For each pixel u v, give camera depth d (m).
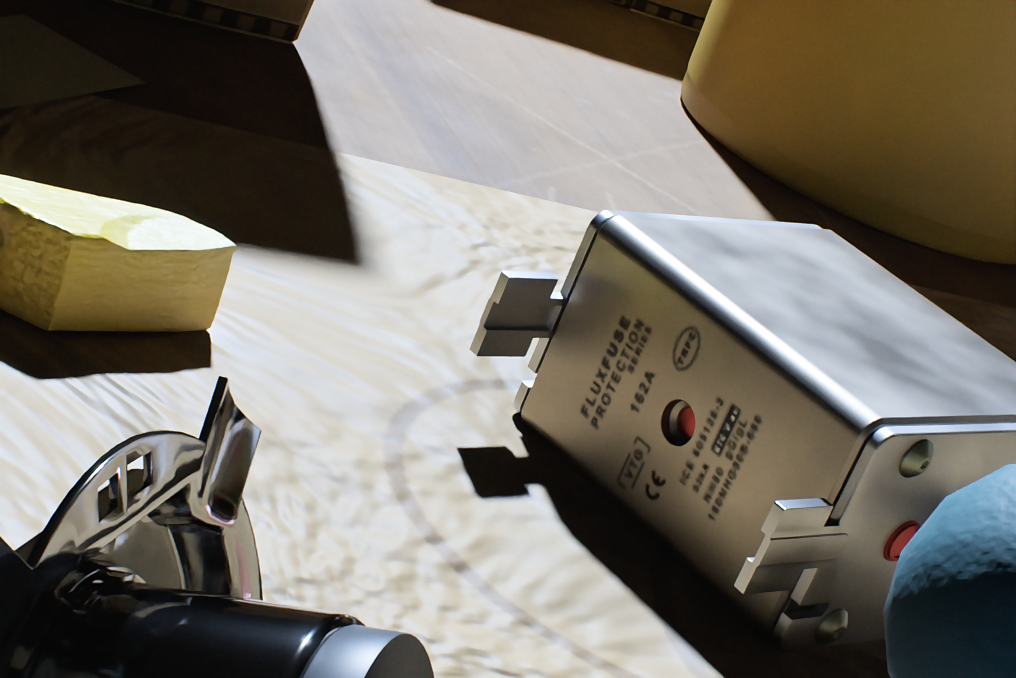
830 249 0.293
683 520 0.262
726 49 0.432
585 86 0.435
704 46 0.442
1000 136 0.412
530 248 0.341
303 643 0.140
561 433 0.277
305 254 0.306
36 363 0.249
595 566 0.256
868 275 0.290
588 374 0.274
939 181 0.415
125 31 0.363
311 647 0.140
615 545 0.262
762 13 0.423
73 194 0.264
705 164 0.418
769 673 0.248
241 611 0.144
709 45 0.439
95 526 0.140
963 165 0.414
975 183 0.416
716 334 0.259
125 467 0.143
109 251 0.256
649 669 0.239
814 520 0.243
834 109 0.414
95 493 0.140
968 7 0.401
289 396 0.265
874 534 0.252
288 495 0.244
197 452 0.154
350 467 0.255
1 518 0.218
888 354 0.265
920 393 0.257
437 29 0.432
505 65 0.427
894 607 0.090
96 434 0.240
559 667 0.233
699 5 0.506
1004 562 0.086
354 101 0.374
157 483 0.148
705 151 0.426
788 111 0.419
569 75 0.438
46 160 0.302
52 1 0.363
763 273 0.274
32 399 0.242
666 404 0.265
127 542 0.156
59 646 0.142
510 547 0.252
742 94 0.427
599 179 0.386
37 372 0.247
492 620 0.236
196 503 0.157
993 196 0.418
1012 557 0.086
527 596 0.244
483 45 0.434
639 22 0.498
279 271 0.297
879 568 0.257
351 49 0.400
